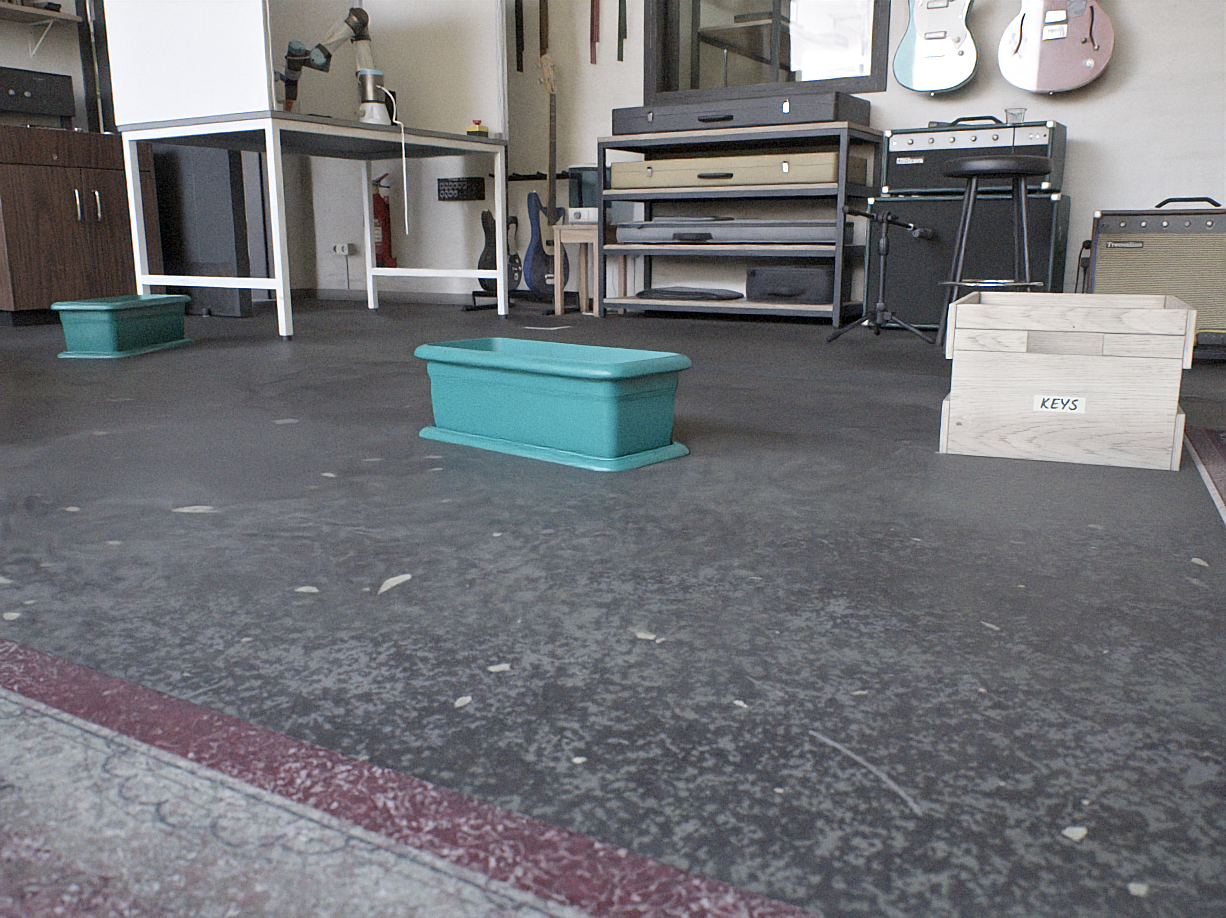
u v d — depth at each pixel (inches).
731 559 46.01
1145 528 50.88
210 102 144.21
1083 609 39.76
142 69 150.83
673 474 62.66
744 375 108.21
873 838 24.58
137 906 21.79
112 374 109.44
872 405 88.61
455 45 182.96
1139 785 26.95
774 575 43.81
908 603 40.43
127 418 82.47
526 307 216.86
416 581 43.08
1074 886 22.75
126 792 26.29
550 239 197.87
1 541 48.85
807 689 32.71
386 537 49.45
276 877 22.78
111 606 40.17
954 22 157.30
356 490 58.73
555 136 196.14
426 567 44.92
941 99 166.18
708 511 54.13
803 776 27.42
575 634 37.29
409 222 230.20
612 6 194.25
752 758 28.37
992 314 65.89
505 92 178.67
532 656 35.32
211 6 140.68
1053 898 22.33
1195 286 139.23
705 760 28.26
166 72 148.09
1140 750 28.79
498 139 178.50
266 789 26.43
